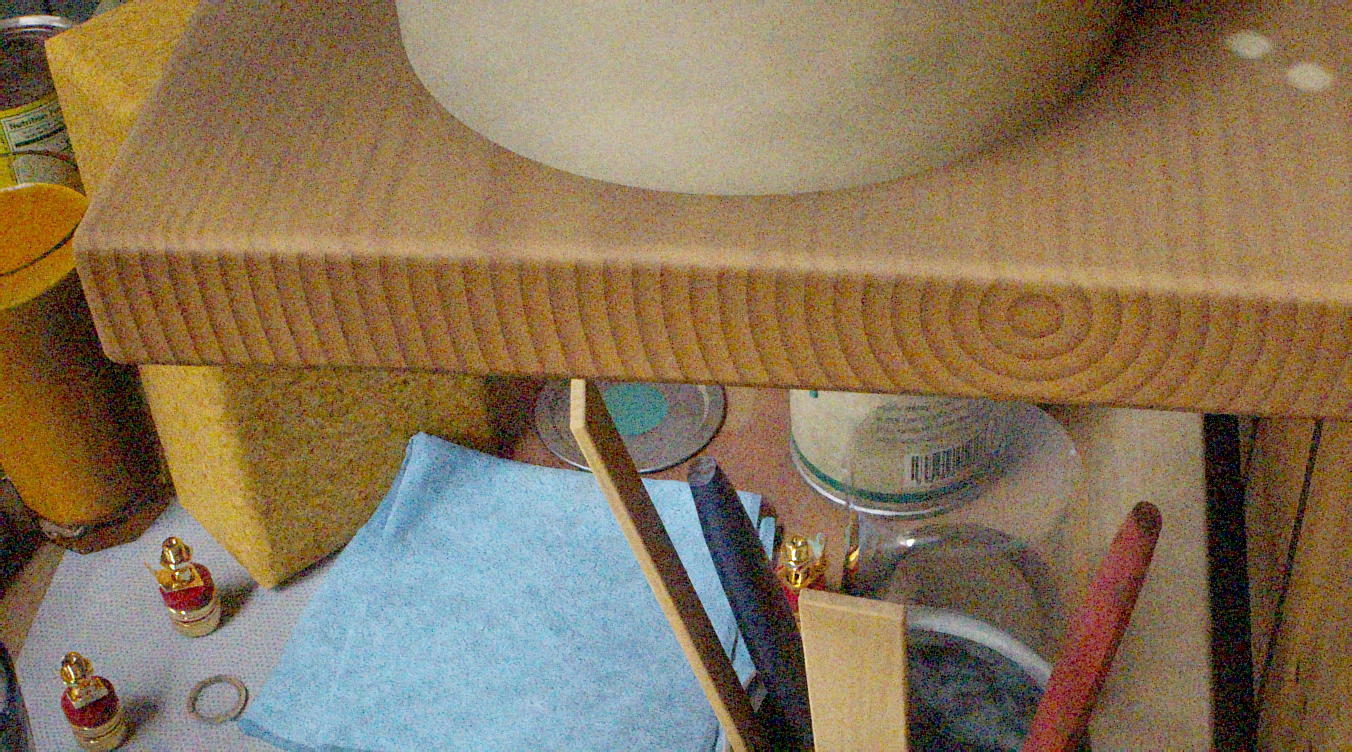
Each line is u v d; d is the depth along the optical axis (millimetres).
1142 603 833
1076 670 579
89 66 674
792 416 860
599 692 791
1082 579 840
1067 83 297
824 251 277
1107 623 561
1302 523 756
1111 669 812
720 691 588
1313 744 703
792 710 622
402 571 827
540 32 271
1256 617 864
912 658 675
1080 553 849
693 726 784
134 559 844
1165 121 296
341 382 788
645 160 282
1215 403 289
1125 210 283
